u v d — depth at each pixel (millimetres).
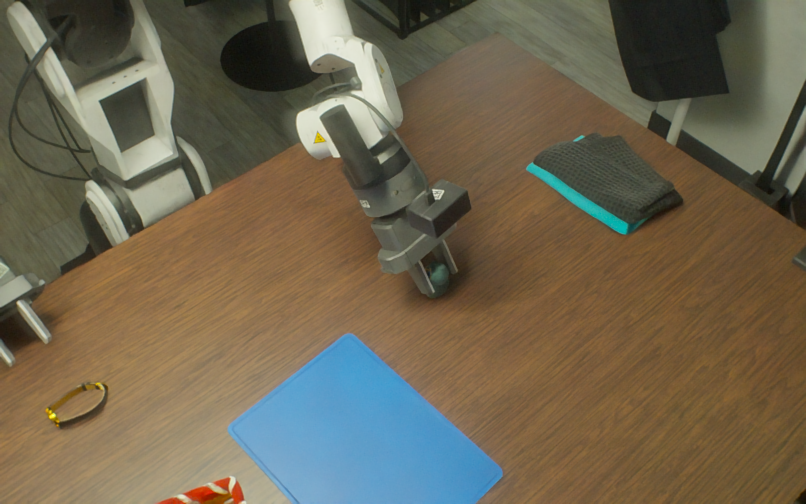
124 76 1268
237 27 2816
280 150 2435
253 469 986
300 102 2571
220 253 1197
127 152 1387
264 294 1151
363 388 1054
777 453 1001
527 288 1158
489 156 1325
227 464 990
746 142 2191
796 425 1024
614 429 1021
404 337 1106
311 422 1024
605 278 1169
